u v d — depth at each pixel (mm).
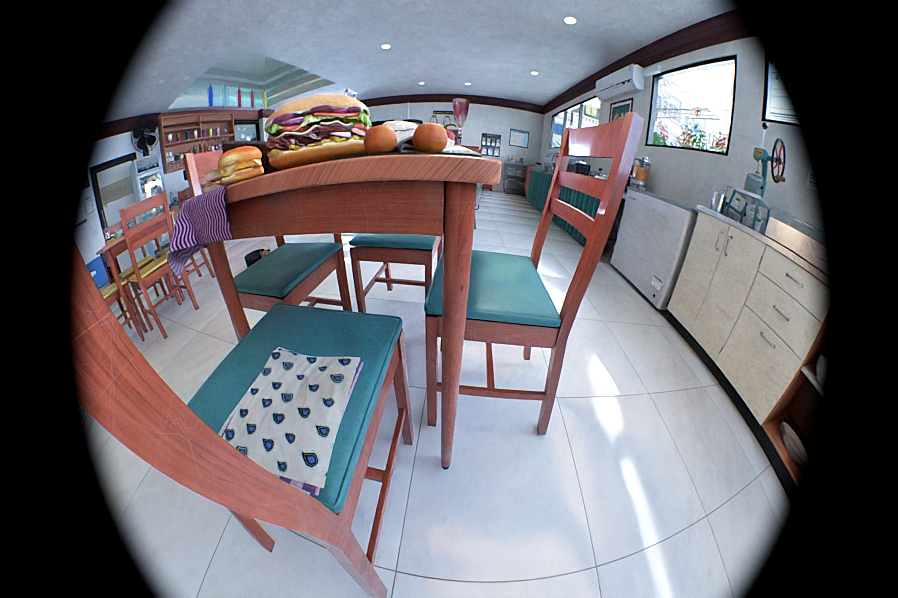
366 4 1657
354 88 4751
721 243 830
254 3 950
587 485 594
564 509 545
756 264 562
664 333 1280
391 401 867
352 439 282
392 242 937
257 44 1647
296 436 257
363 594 358
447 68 3896
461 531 517
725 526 289
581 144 562
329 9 1571
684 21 730
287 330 441
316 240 2456
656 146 1818
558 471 648
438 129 269
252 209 327
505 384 963
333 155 320
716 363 854
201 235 299
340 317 501
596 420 795
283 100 4235
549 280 1829
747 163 689
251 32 1354
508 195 6384
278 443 243
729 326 771
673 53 1111
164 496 299
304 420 279
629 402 847
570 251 2540
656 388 892
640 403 834
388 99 5961
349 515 249
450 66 3784
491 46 2796
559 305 1514
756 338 558
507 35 2382
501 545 483
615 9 1156
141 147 1288
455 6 1835
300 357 388
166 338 892
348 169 257
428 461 687
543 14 1709
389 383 458
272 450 234
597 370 1022
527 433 774
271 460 225
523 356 1099
